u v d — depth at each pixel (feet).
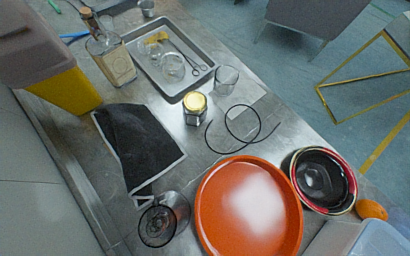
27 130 1.326
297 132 1.873
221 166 1.596
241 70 2.127
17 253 0.725
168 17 2.212
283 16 5.240
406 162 5.127
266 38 6.587
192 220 1.466
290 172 1.564
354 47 6.799
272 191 1.603
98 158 1.589
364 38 7.033
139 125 1.669
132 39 2.132
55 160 1.338
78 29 2.135
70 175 1.309
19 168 1.014
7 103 1.352
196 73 2.044
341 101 5.770
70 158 1.477
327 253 1.263
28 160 1.117
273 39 6.600
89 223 1.207
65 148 1.520
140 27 2.107
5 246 0.706
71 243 0.979
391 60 6.674
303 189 1.644
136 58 1.924
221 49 2.228
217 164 1.522
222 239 1.423
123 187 1.516
